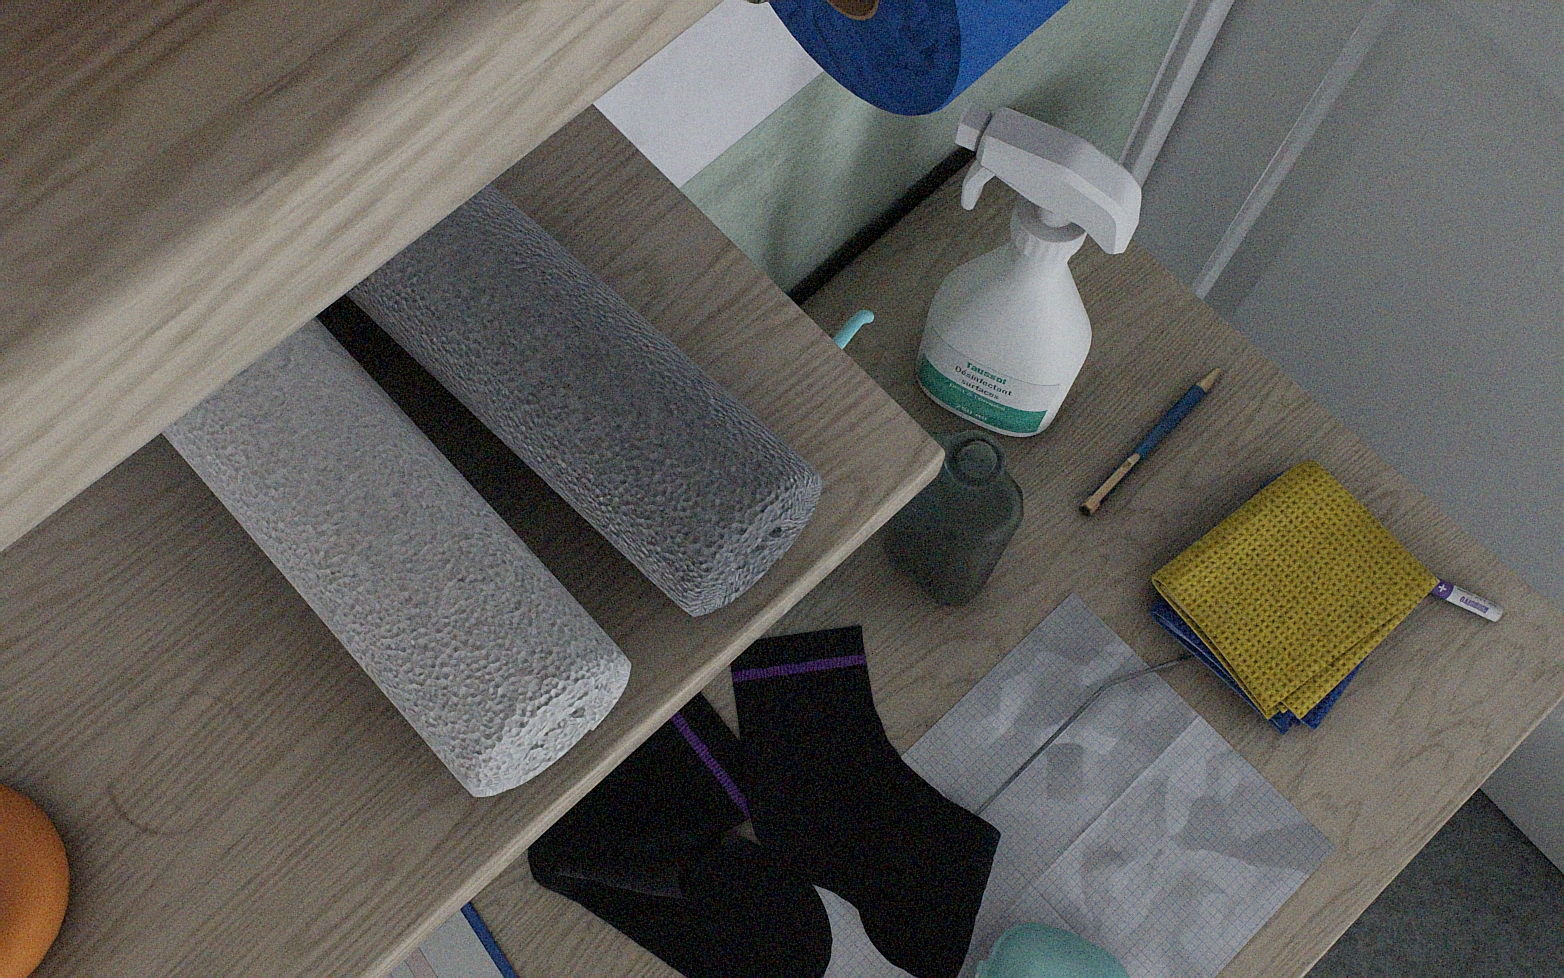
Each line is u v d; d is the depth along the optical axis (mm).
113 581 459
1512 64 1031
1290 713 847
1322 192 1263
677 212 501
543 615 400
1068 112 1111
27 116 131
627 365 418
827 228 915
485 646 391
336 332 486
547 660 392
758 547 439
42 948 414
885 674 866
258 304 138
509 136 148
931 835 822
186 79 132
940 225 962
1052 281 758
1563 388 1176
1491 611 869
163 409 140
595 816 836
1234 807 841
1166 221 1479
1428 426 1346
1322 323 1378
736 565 414
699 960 812
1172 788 845
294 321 145
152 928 426
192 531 464
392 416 427
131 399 135
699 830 829
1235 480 906
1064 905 824
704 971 809
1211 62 1269
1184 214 1445
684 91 652
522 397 421
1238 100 1271
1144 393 924
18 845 415
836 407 478
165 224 127
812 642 870
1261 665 835
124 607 456
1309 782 847
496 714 387
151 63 133
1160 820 839
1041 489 903
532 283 426
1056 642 872
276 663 451
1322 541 860
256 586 458
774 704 858
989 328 803
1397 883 1666
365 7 135
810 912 820
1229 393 924
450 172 145
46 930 413
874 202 943
